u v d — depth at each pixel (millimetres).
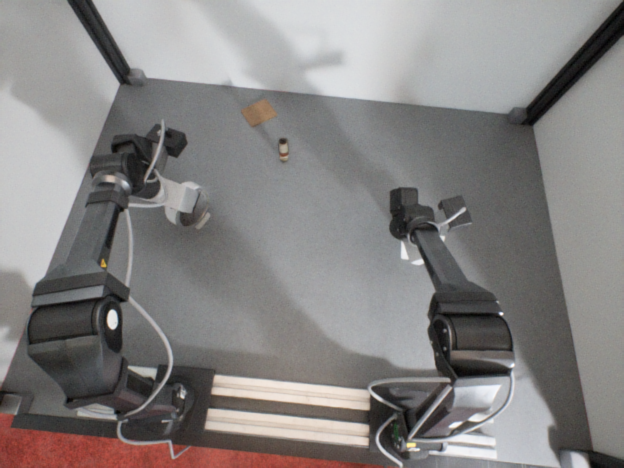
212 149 1011
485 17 816
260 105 1073
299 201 958
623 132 761
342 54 950
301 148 1024
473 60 929
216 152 1008
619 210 751
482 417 737
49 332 379
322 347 816
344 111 1081
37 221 815
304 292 863
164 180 693
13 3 697
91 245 441
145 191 633
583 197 855
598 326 775
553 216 954
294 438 744
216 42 953
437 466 737
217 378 746
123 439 616
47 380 769
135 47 995
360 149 1030
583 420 778
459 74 976
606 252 773
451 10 808
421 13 822
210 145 1016
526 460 745
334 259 899
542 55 895
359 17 846
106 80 1019
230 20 886
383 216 950
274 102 1084
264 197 958
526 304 873
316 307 851
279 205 951
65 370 392
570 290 867
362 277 883
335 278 880
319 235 922
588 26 813
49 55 801
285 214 941
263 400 770
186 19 895
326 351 813
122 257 880
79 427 740
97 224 465
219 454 1397
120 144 599
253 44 947
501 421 771
